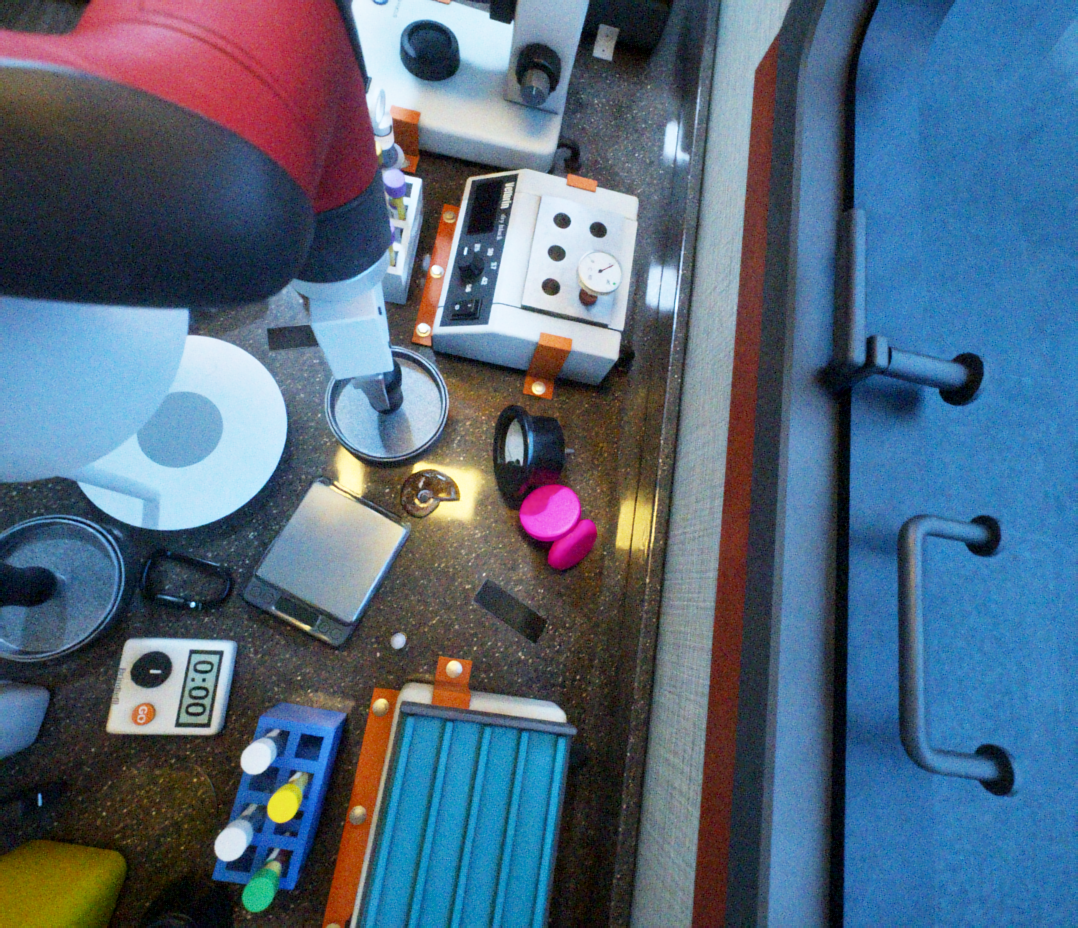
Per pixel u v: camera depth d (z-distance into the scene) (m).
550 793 0.448
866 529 0.356
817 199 0.427
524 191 0.594
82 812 0.477
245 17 0.198
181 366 0.559
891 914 0.304
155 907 0.463
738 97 0.613
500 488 0.602
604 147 0.729
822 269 0.413
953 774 0.287
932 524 0.317
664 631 0.529
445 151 0.667
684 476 0.554
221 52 0.185
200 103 0.176
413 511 0.572
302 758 0.489
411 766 0.440
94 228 0.166
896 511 0.362
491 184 0.609
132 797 0.485
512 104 0.657
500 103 0.655
